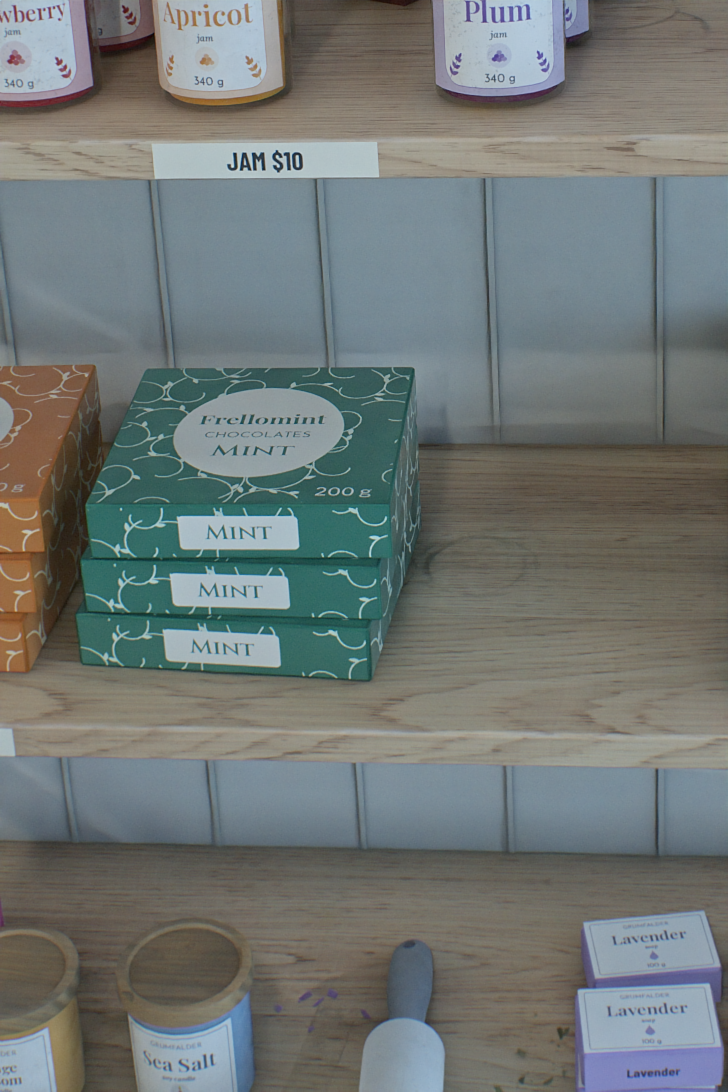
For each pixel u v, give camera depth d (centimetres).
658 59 110.4
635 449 141.9
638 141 100.0
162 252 140.0
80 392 129.6
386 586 118.8
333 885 153.4
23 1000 131.0
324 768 154.8
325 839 157.2
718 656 119.1
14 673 120.3
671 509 134.4
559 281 138.7
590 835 155.1
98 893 153.6
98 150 102.5
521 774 153.6
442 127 102.0
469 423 143.2
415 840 156.6
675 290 138.3
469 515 134.7
